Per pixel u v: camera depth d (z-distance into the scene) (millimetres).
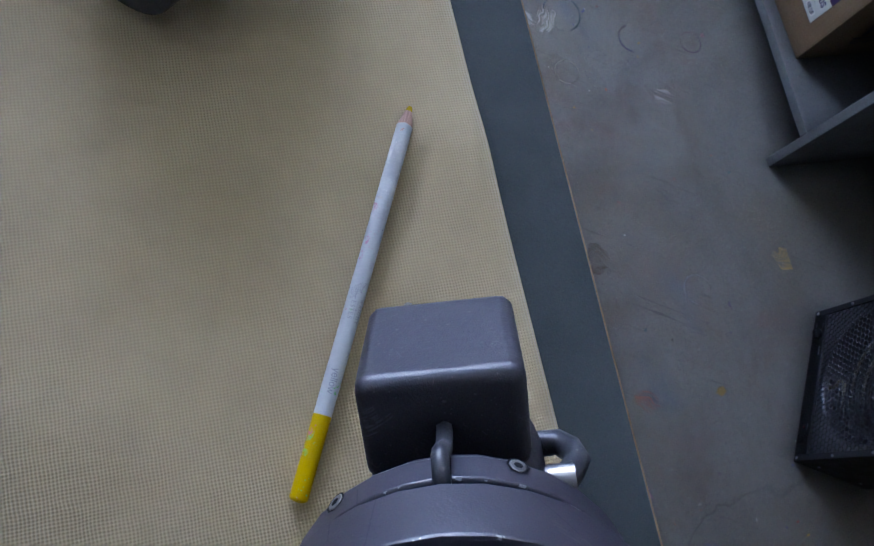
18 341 328
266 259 366
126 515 321
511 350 147
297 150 384
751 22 1719
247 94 386
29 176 348
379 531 114
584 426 386
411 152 399
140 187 359
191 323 349
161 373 339
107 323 339
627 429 391
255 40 395
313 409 352
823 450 1378
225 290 357
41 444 318
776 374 1485
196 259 357
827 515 1430
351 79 403
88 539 315
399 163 387
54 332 333
